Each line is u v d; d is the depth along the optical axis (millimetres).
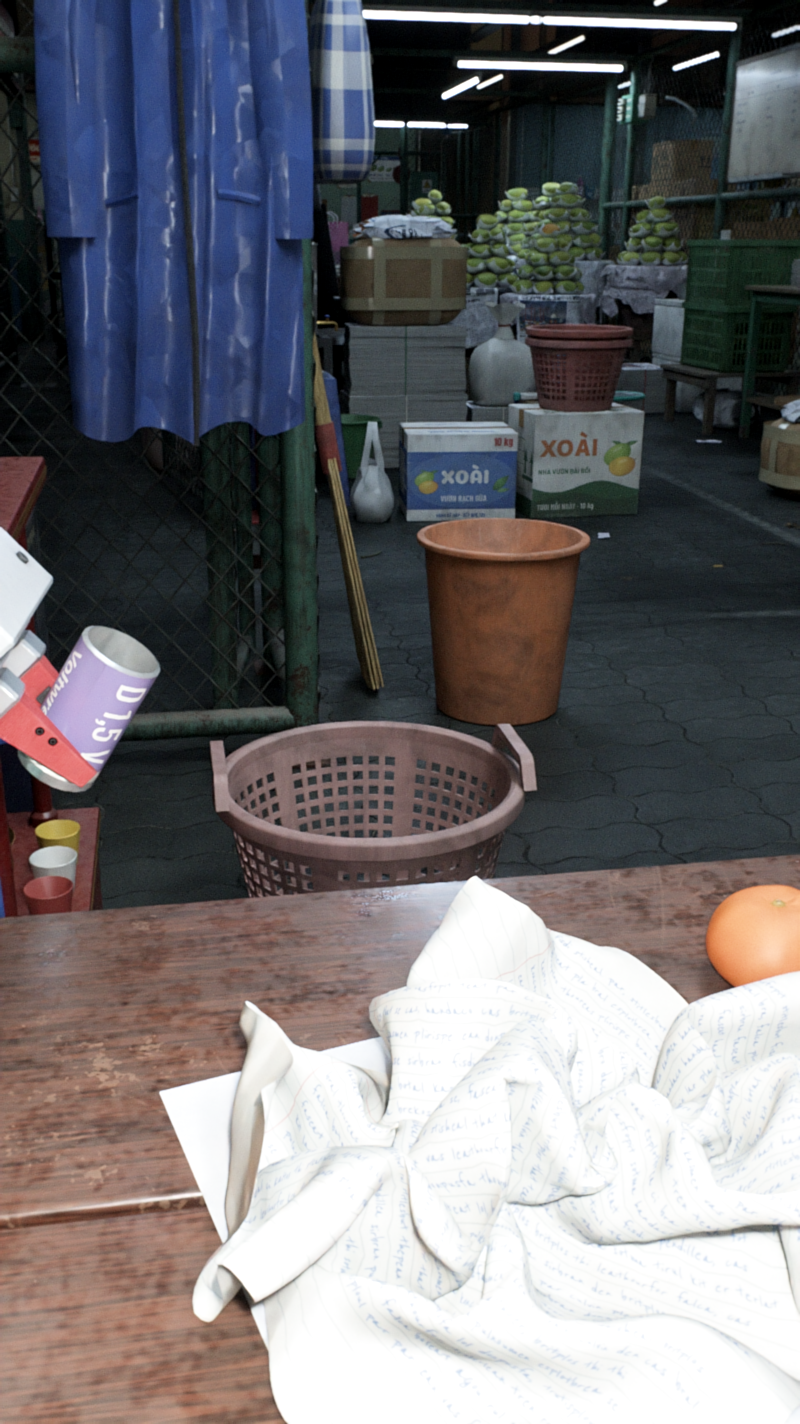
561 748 2432
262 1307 365
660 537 4182
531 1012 397
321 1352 335
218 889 1897
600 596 3480
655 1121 368
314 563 2242
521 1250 336
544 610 2452
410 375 5348
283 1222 327
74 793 2225
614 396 4774
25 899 1398
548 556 2386
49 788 1648
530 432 4397
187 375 1956
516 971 473
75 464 5507
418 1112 393
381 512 4347
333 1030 494
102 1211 405
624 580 3645
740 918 510
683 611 3341
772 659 2958
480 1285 348
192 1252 385
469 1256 330
